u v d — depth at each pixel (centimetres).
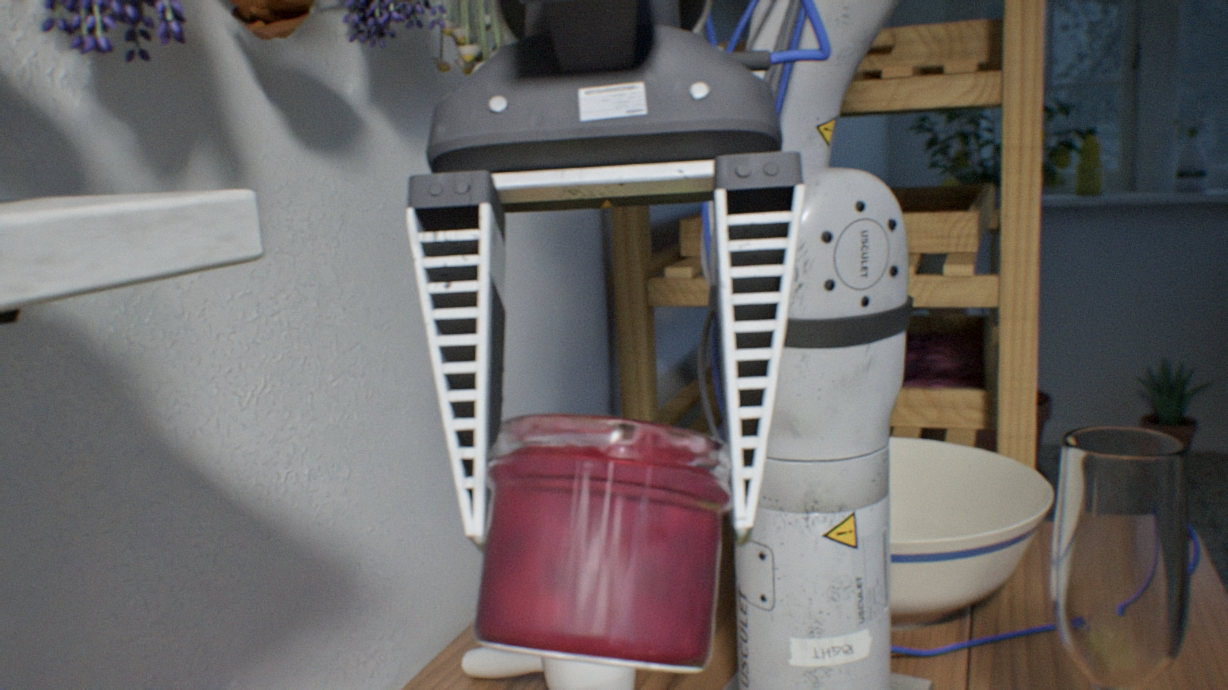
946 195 155.9
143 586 54.6
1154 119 377.9
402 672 78.6
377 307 74.8
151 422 55.0
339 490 70.8
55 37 49.1
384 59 75.2
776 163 32.1
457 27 75.2
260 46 62.6
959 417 116.0
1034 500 82.3
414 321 79.5
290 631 66.1
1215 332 381.3
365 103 73.0
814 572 61.2
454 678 76.5
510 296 95.0
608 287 118.8
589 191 34.2
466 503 29.4
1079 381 400.3
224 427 60.2
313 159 67.6
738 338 30.8
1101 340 394.9
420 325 80.4
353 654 72.6
